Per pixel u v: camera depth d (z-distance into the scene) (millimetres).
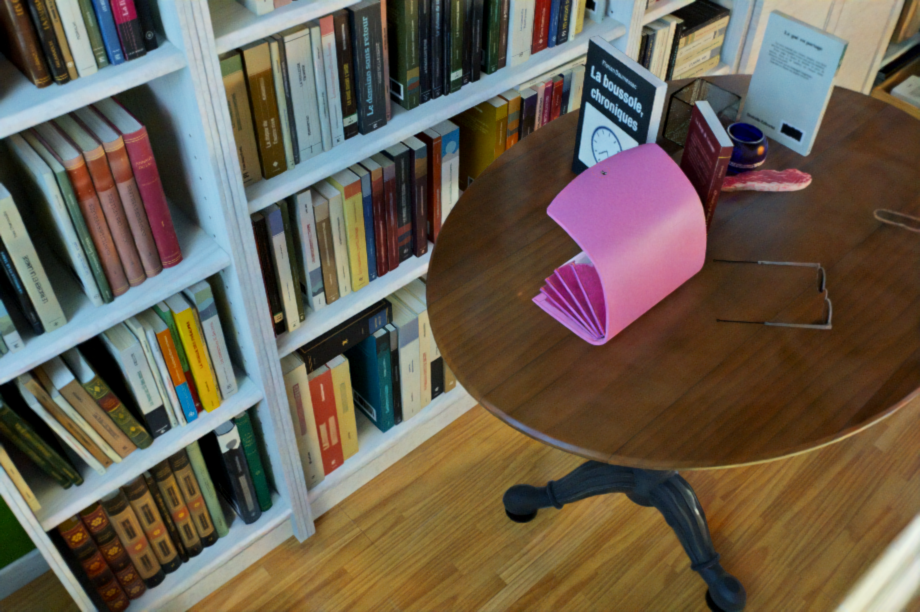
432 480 1766
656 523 1703
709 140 1065
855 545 1673
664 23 1605
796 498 1748
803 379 987
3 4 800
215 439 1375
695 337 1031
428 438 1834
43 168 913
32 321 998
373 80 1165
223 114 986
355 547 1655
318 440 1541
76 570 1478
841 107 1406
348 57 1122
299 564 1627
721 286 1095
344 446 1621
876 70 2398
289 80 1075
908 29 2556
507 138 1460
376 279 1420
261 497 1535
